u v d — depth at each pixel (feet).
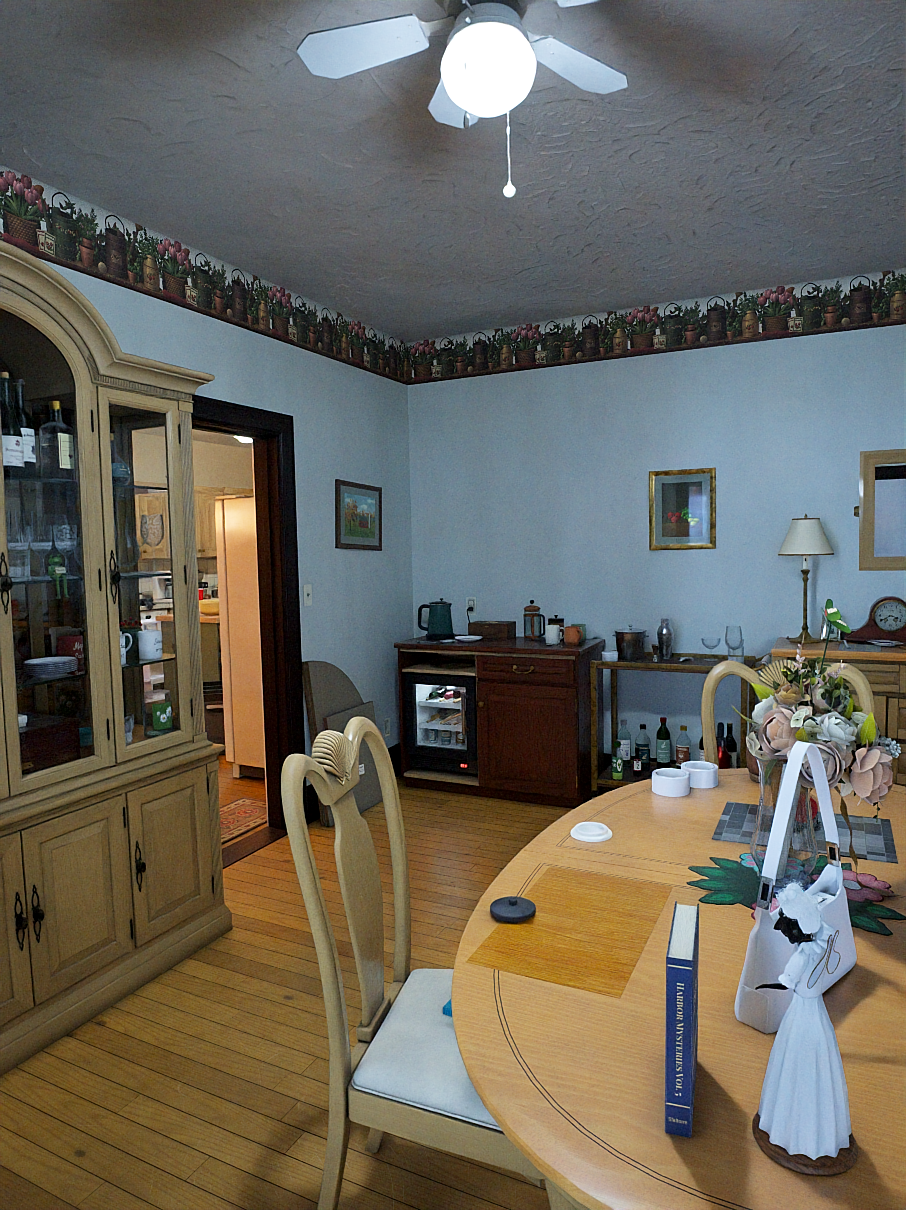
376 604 15.347
